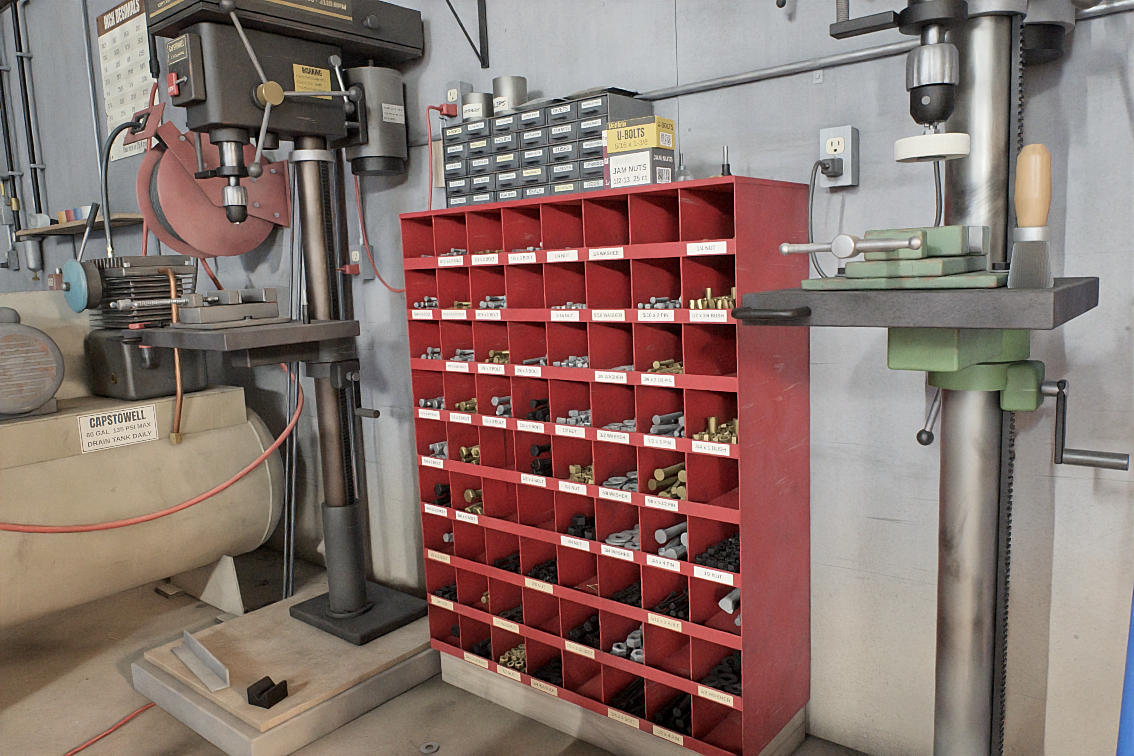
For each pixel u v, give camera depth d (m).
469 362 1.797
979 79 1.045
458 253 1.809
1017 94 1.046
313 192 2.017
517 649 1.924
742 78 1.605
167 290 2.304
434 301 1.912
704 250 1.388
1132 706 1.101
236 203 1.871
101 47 3.419
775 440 1.507
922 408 1.488
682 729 1.580
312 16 1.881
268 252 2.810
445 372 1.867
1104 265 1.279
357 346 2.555
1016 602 1.428
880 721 1.618
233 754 1.739
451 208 1.766
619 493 1.576
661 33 1.727
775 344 1.486
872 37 1.456
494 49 2.031
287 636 2.120
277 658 1.999
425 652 2.042
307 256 2.042
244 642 2.095
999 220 1.068
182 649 2.056
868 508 1.577
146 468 2.205
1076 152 1.283
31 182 4.148
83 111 3.630
